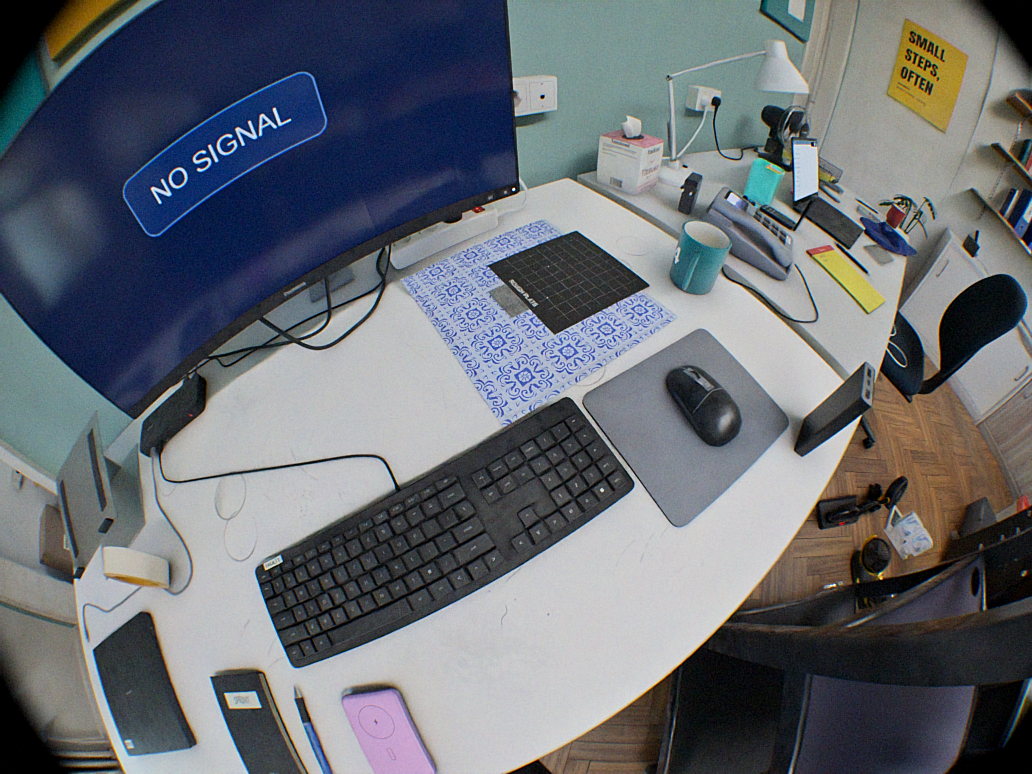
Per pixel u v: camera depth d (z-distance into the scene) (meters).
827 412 0.294
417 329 0.474
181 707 0.150
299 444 0.382
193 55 0.084
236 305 0.278
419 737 0.196
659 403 0.385
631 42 0.519
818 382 0.390
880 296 0.490
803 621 0.580
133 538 0.280
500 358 0.436
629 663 0.241
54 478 0.258
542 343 0.445
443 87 0.246
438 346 0.454
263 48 0.123
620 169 0.645
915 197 1.008
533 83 0.500
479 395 0.409
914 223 1.118
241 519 0.324
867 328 0.446
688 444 0.355
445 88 0.248
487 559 0.291
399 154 0.281
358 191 0.285
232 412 0.414
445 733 0.206
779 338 0.437
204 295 0.243
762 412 0.368
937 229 0.951
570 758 0.581
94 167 0.075
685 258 0.449
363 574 0.284
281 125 0.188
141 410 0.245
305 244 0.290
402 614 0.262
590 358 0.428
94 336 0.155
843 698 0.181
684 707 0.521
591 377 0.415
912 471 0.893
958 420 0.957
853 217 0.730
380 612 0.261
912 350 0.692
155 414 0.389
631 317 0.464
